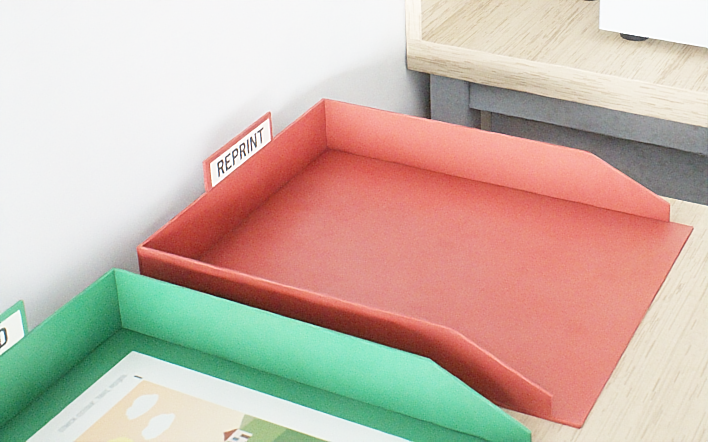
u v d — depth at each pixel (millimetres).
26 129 875
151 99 993
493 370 864
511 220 1075
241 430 844
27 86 870
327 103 1163
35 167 889
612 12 1340
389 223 1069
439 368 834
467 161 1128
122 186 978
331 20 1222
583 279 1001
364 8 1277
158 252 942
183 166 1044
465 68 1348
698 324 958
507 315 959
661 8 1318
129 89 967
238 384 886
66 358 892
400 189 1118
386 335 888
